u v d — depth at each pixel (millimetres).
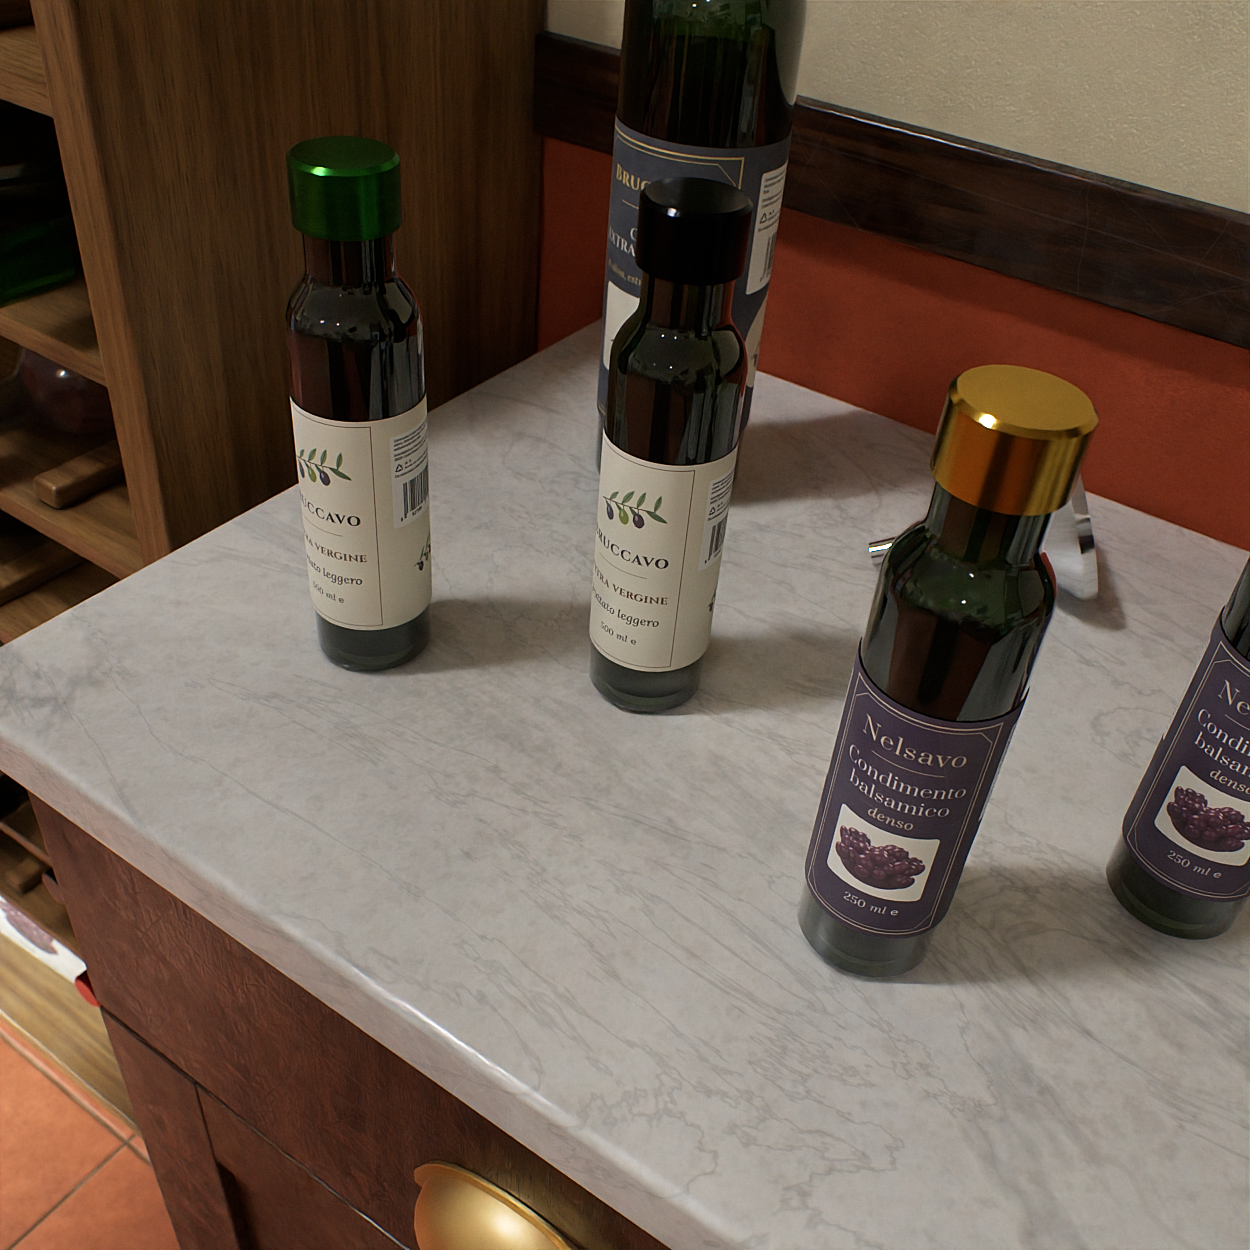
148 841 422
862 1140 352
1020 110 577
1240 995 401
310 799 437
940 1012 388
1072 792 469
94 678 477
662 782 457
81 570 878
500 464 622
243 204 567
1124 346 604
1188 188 553
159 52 500
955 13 572
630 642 462
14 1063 1332
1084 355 617
